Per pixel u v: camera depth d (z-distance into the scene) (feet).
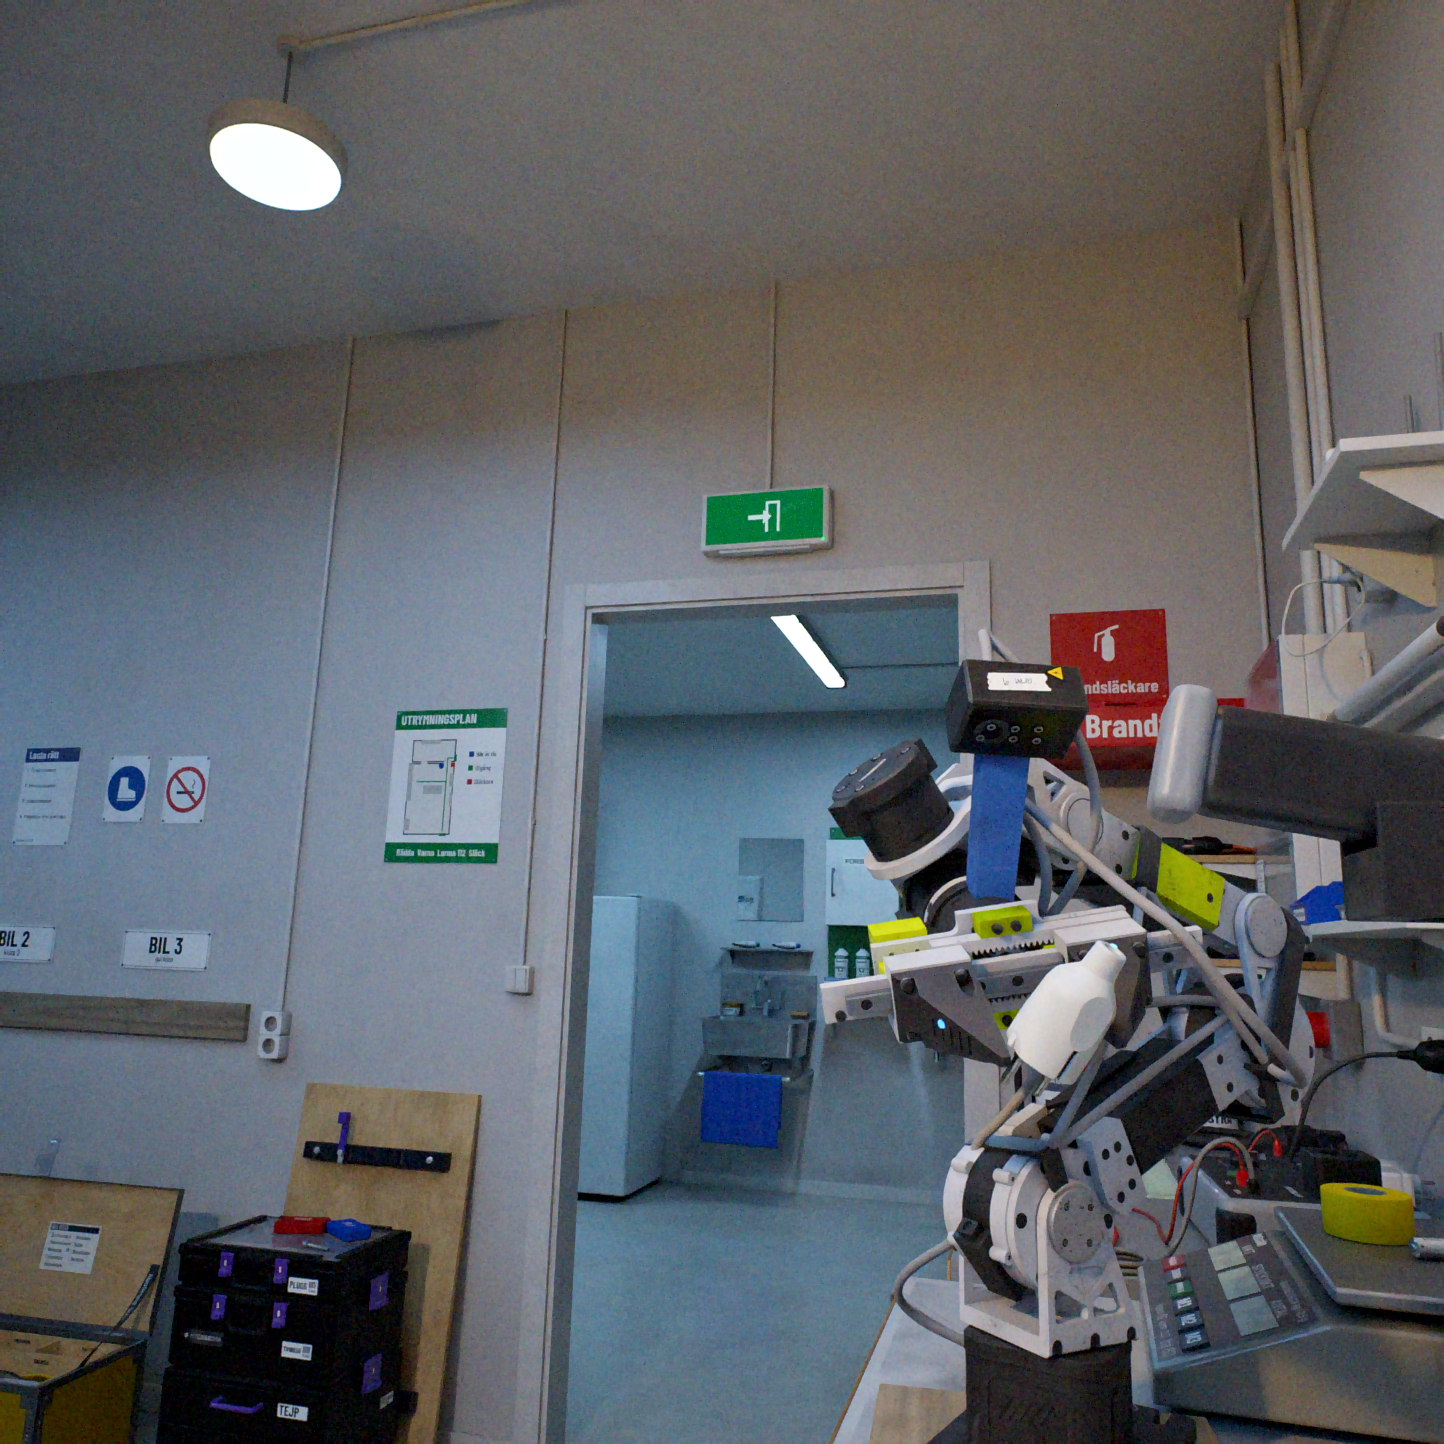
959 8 7.179
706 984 20.051
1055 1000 1.708
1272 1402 2.510
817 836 20.057
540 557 10.278
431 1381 8.659
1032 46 7.462
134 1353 8.493
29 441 12.275
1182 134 8.216
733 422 10.031
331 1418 7.605
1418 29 4.921
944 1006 1.825
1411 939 5.321
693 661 17.180
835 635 15.527
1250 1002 2.545
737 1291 13.416
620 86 7.918
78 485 11.955
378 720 10.386
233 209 9.394
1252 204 8.667
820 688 18.703
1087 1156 2.272
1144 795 8.472
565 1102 9.211
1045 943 1.979
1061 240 9.473
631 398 10.361
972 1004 1.821
